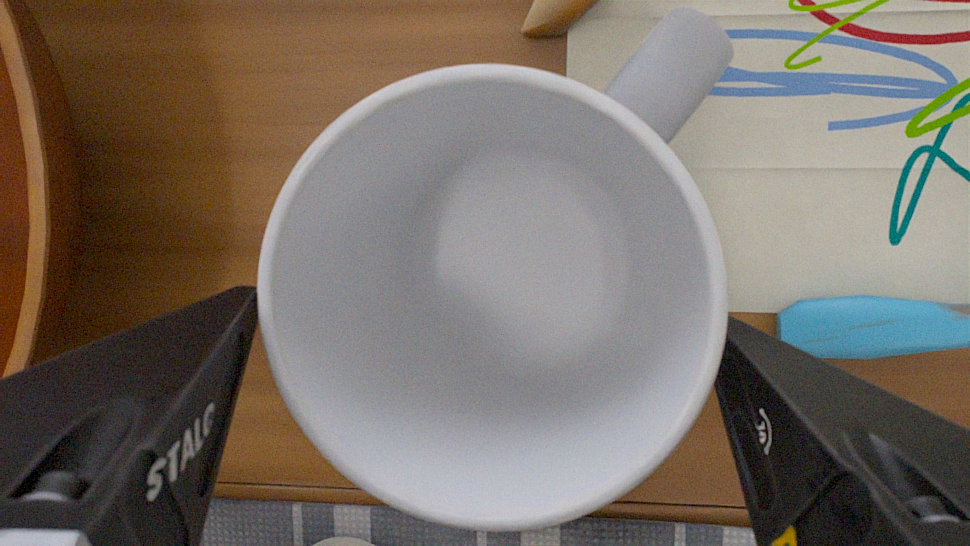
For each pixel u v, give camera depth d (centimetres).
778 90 17.7
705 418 19.2
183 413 8.8
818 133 17.7
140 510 7.8
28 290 14.5
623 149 12.7
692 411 10.9
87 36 19.9
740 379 11.7
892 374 18.4
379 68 19.0
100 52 19.9
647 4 17.8
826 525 9.1
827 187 17.9
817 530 9.3
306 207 12.2
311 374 12.8
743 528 19.3
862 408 10.2
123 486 7.1
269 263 11.6
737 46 17.7
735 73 17.8
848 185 17.8
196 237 20.4
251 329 12.0
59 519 6.6
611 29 18.0
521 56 18.4
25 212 19.0
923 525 7.7
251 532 21.3
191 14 19.4
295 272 12.7
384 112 11.3
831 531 9.0
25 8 15.9
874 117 17.5
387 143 13.4
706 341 10.9
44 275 14.5
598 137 13.3
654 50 11.6
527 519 11.6
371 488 11.9
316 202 12.5
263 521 21.1
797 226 18.1
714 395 19.1
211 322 10.8
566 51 18.3
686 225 11.5
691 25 11.9
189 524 9.3
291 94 19.4
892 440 9.4
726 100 17.9
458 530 20.4
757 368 11.1
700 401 10.9
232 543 21.4
